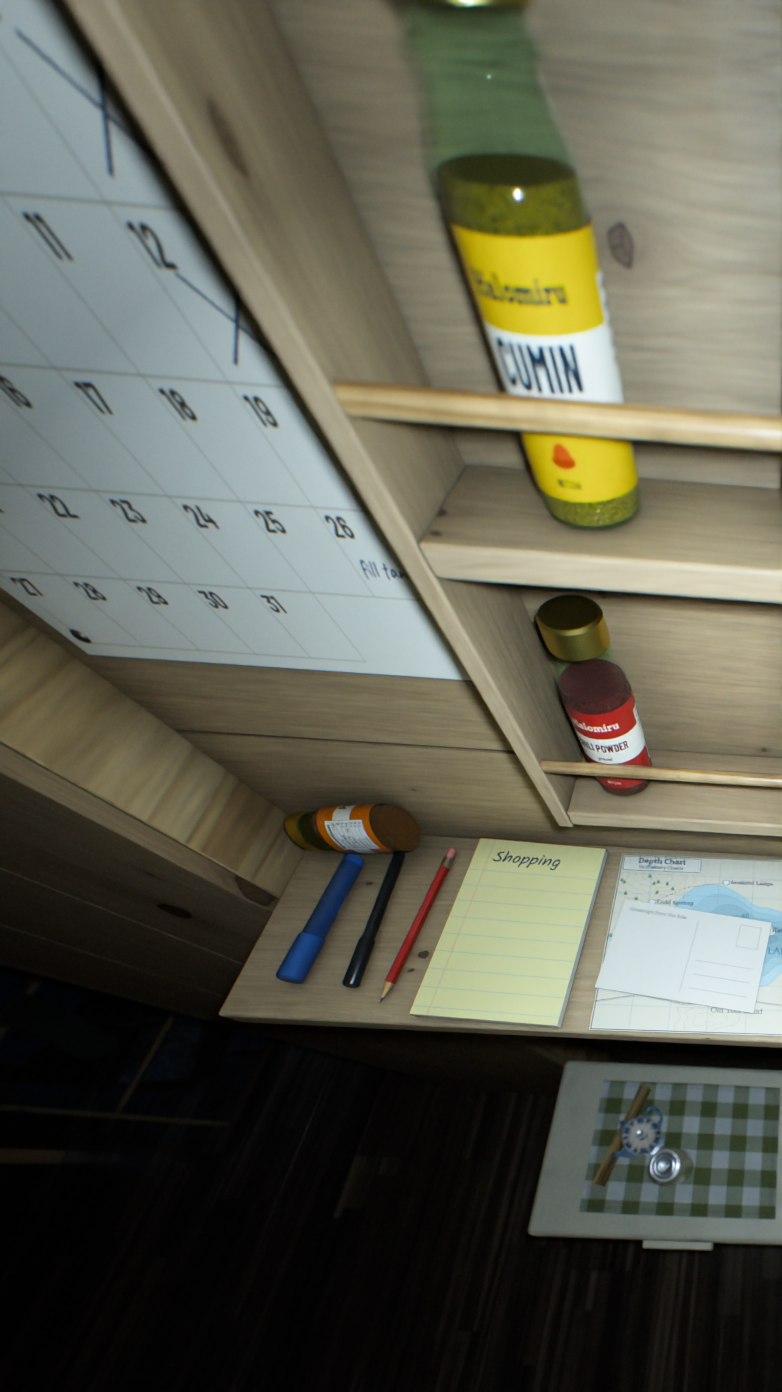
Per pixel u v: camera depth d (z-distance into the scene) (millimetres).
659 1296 1282
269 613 265
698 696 306
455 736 342
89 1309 1217
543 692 282
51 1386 1155
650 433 153
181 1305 1229
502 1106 1456
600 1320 1256
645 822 323
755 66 131
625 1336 1244
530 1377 1203
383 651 282
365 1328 1227
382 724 335
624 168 145
